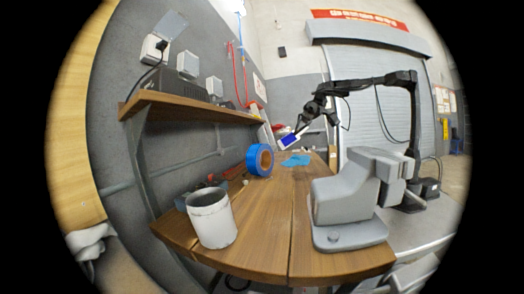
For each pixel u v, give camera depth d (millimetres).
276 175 476
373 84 258
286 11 1755
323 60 1829
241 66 1047
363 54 1519
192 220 151
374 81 257
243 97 1056
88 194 86
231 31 830
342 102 1844
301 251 136
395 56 1229
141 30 176
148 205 200
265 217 234
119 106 162
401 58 1173
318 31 1486
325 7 1472
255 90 1476
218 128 623
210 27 534
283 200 291
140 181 191
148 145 276
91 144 117
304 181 380
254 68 1525
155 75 174
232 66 855
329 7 1441
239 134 925
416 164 189
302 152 849
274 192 340
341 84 340
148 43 198
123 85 183
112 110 165
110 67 132
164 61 272
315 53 1841
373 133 1734
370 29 1123
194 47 438
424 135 1244
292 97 2132
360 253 98
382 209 253
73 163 64
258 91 1608
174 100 189
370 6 1030
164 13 225
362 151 169
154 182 283
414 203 184
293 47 1932
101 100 132
